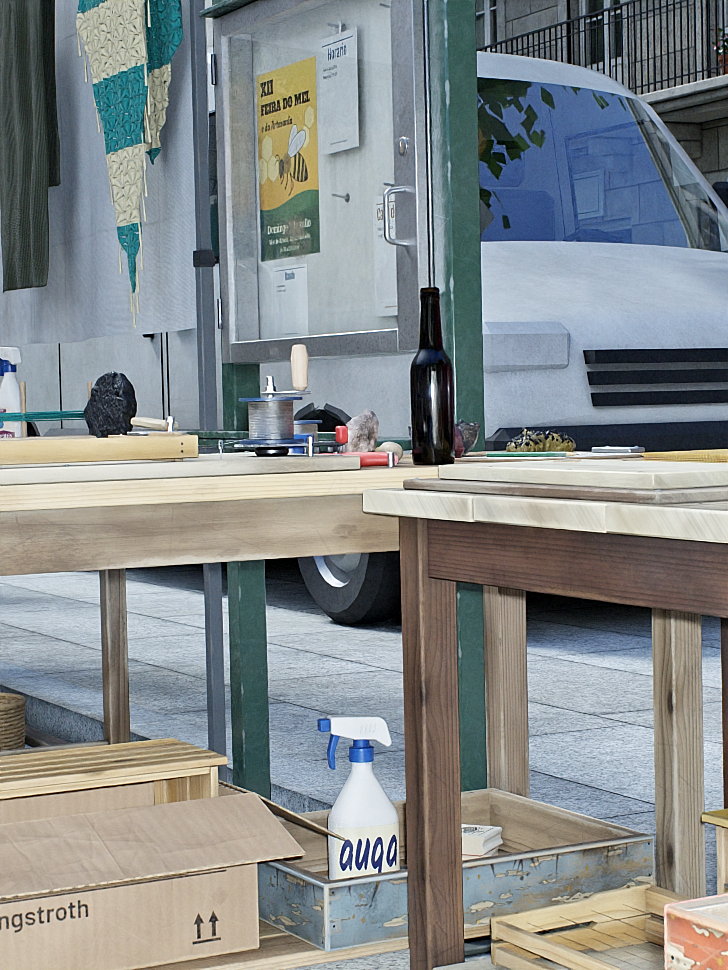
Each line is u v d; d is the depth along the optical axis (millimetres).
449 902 2402
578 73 8577
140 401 8719
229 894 2542
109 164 4547
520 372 6581
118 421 2781
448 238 3296
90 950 2455
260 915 2705
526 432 2961
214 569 4302
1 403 4855
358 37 3635
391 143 3413
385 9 3544
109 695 4340
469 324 3312
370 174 3482
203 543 2417
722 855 2490
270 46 3954
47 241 4926
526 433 2961
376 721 2698
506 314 6721
